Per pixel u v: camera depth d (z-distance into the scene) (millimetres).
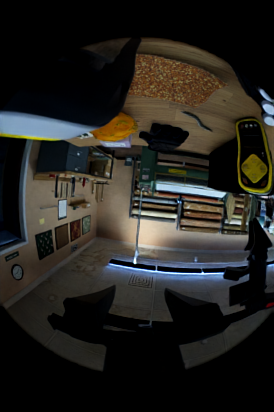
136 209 4584
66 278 2426
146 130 315
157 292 2443
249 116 129
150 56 67
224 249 4465
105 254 3953
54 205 2634
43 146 1819
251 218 1922
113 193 4830
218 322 72
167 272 3161
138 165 4368
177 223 4519
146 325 79
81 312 83
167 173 2309
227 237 4407
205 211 4438
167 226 4689
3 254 1162
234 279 237
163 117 235
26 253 1762
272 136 136
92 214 4647
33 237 2000
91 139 398
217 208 4154
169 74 101
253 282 202
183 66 77
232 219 4140
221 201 4120
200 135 287
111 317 1577
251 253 205
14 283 1240
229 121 179
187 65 72
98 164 4030
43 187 2221
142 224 4801
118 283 2654
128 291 2420
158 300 2189
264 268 193
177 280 2888
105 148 3606
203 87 110
